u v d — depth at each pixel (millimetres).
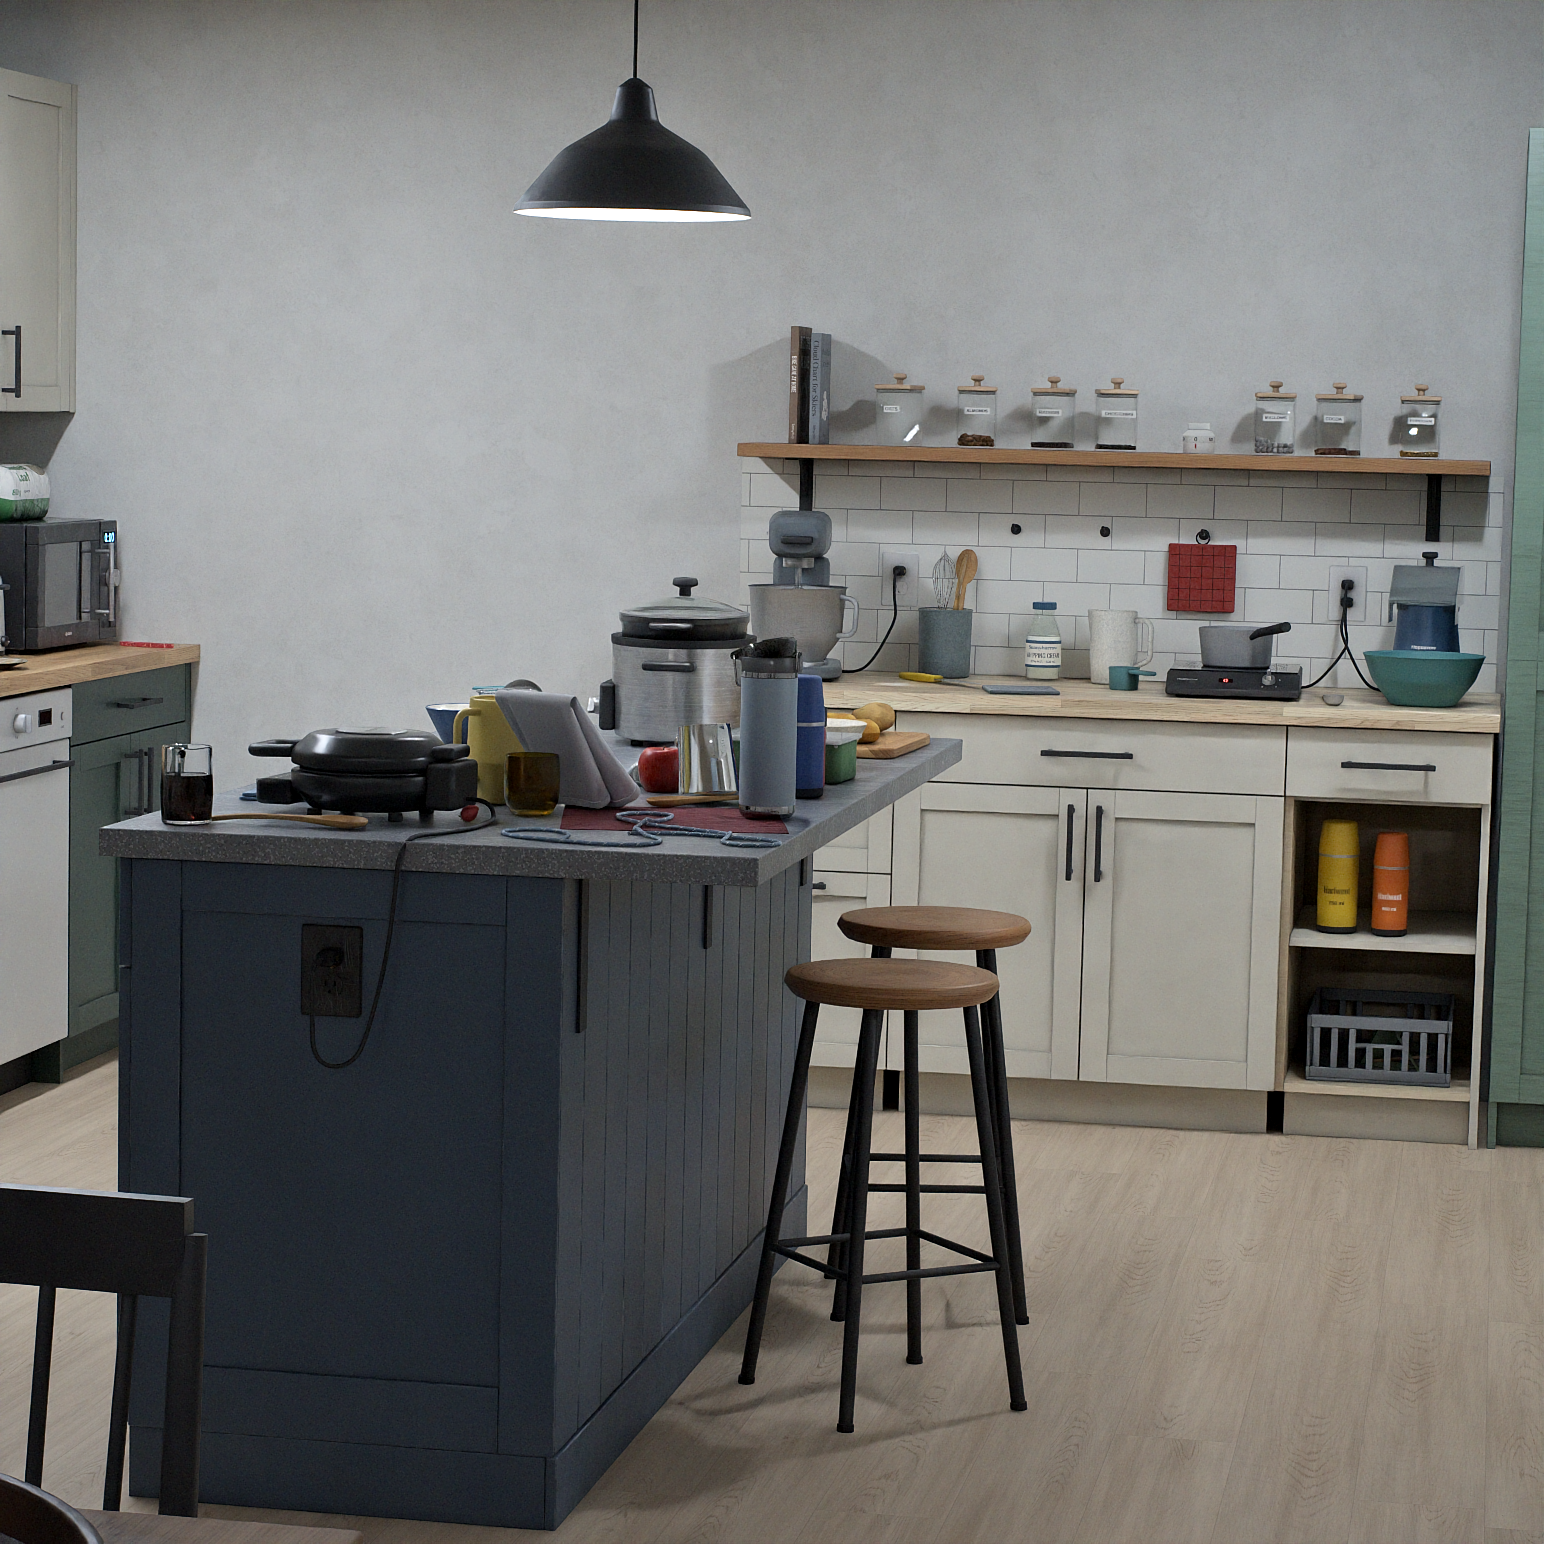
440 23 8691
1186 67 8381
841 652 8636
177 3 8805
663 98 8609
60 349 8831
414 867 5021
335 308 8799
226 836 5067
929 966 5846
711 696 6445
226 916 5099
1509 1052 7865
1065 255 8469
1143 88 8403
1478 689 8373
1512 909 7837
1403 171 8313
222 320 8853
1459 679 7882
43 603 8440
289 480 8857
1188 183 8403
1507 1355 6163
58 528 8510
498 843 5023
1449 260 8311
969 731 7998
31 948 8026
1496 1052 7870
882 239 8543
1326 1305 6481
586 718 5359
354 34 8732
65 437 8952
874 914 6431
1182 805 7927
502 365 8736
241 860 5066
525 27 8655
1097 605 8515
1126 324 8457
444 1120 5066
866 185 8539
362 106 8743
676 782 5719
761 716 5346
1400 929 7976
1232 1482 5392
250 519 8884
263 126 8792
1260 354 8407
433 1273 5088
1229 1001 7954
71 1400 5687
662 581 8710
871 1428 5633
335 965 5061
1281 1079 7960
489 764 5497
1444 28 8269
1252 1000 7936
